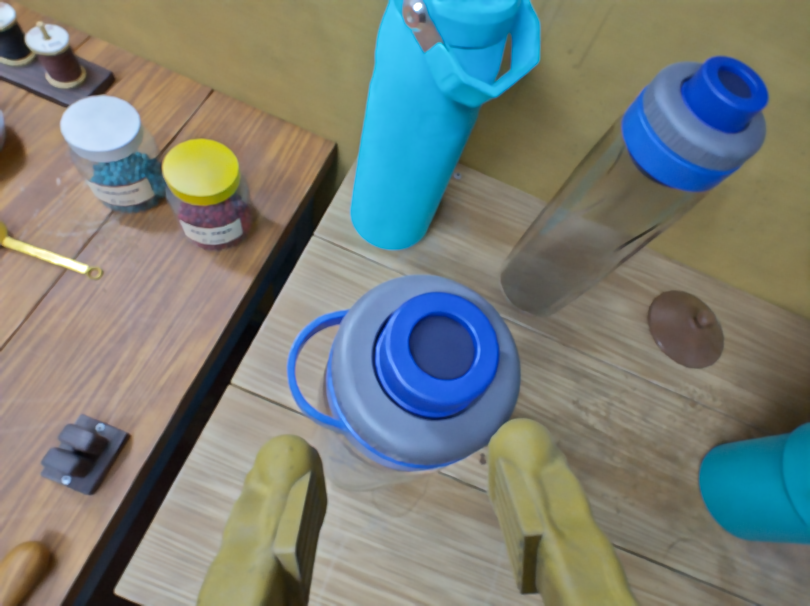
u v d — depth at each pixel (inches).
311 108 20.17
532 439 5.42
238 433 13.95
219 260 18.00
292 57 18.22
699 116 9.56
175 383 15.98
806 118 13.55
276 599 4.36
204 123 20.26
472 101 10.48
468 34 9.58
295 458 5.40
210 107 20.65
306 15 16.45
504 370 6.47
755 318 19.68
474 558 13.92
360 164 14.64
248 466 13.66
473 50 9.98
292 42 17.62
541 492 4.98
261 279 18.93
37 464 14.28
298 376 14.95
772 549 15.89
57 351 15.62
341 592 12.91
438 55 9.66
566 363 17.06
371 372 6.08
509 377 6.44
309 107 20.16
